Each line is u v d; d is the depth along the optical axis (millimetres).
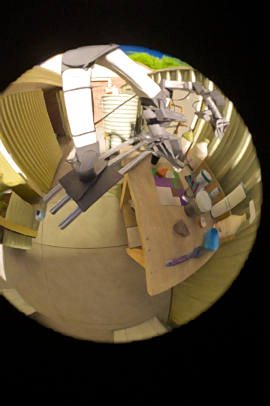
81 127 153
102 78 1056
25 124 492
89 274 740
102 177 327
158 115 135
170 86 129
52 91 1001
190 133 294
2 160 417
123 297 549
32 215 1062
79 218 1123
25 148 656
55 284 573
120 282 687
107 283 680
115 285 664
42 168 1104
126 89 645
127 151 432
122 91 1471
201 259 157
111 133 1300
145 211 285
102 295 570
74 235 1000
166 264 180
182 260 173
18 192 1003
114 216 1142
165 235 238
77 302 450
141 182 348
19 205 787
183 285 365
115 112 941
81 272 746
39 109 617
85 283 662
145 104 179
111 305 465
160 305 354
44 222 1060
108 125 1199
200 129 305
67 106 103
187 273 144
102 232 1034
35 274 573
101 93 1635
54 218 1105
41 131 900
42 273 625
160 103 134
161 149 227
